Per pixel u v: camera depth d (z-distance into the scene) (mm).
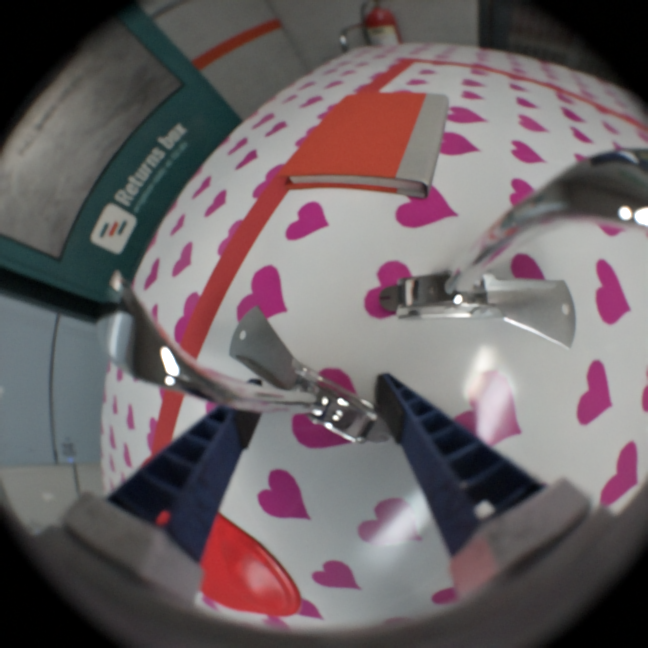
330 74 234
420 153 110
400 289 101
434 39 338
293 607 78
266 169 184
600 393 59
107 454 224
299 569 93
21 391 152
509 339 89
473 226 106
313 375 107
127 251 373
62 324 262
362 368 113
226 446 56
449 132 124
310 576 89
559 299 80
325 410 95
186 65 185
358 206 135
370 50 249
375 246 125
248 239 163
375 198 132
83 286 295
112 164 227
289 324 133
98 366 387
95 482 376
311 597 83
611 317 62
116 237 330
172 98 232
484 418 86
